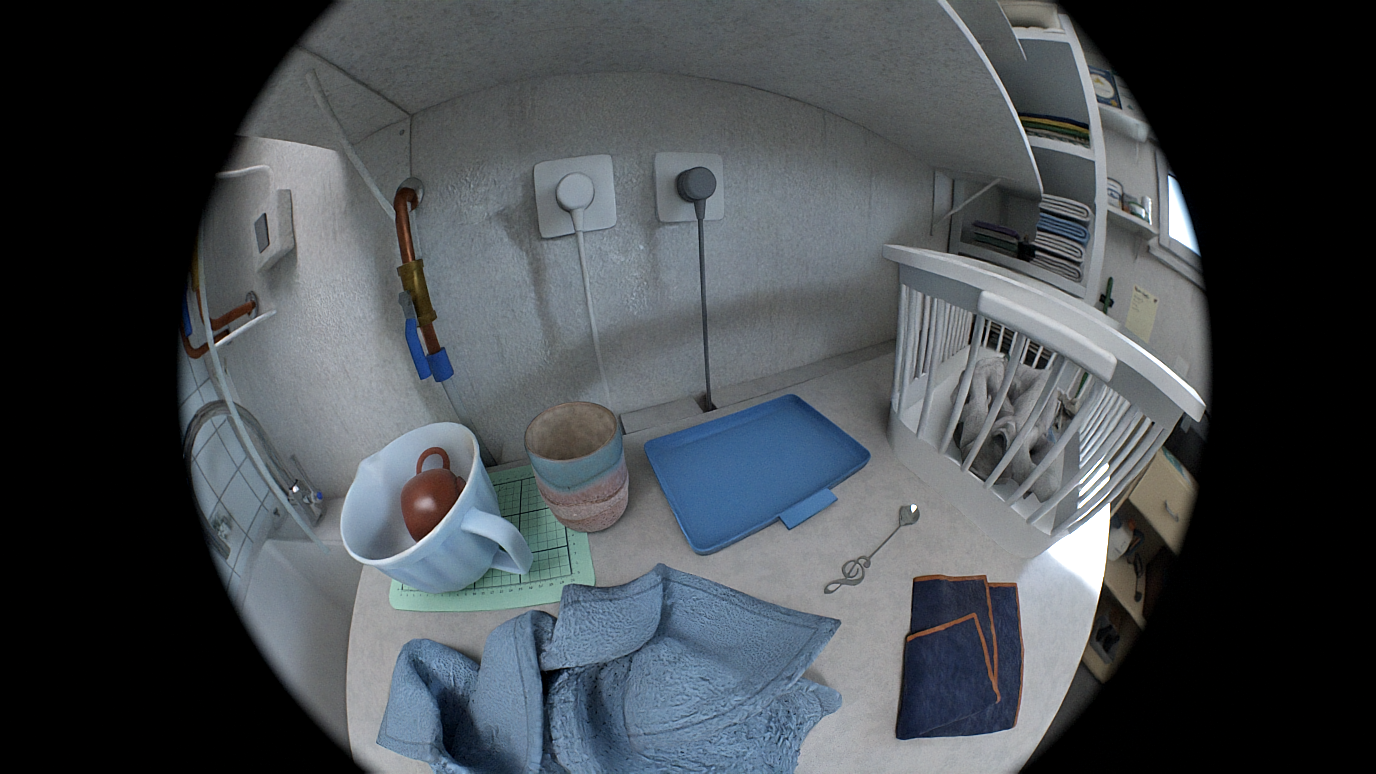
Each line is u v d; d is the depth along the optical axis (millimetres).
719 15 113
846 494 256
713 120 266
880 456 294
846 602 161
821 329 483
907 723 53
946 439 211
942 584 139
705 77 230
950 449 274
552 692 78
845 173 360
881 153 363
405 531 163
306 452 173
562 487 184
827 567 192
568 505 192
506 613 151
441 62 79
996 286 126
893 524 214
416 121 132
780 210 353
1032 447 170
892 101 208
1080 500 95
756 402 408
